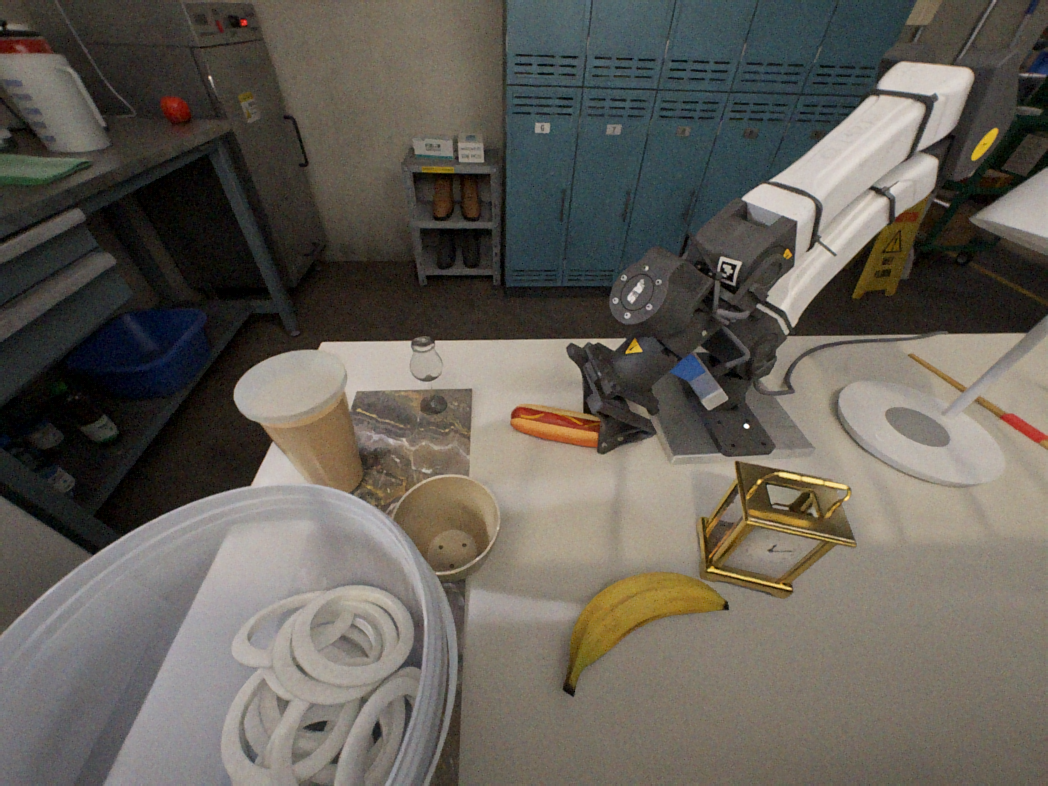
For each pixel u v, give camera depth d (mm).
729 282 372
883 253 2255
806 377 649
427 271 2254
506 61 1524
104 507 1250
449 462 502
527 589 396
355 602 289
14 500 796
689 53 1531
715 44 1517
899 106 345
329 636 265
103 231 1520
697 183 1854
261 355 1810
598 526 448
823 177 351
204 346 1478
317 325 1993
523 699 333
